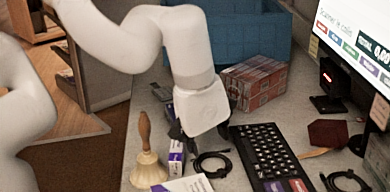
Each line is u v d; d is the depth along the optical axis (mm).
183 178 756
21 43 4055
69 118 2731
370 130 854
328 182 780
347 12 780
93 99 2763
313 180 796
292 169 804
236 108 1056
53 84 3205
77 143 2464
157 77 1229
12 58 633
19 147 628
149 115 1024
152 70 1276
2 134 592
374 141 778
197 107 694
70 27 573
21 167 642
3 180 616
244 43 1159
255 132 923
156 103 1081
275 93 1098
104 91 2801
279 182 763
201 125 721
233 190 770
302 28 1450
